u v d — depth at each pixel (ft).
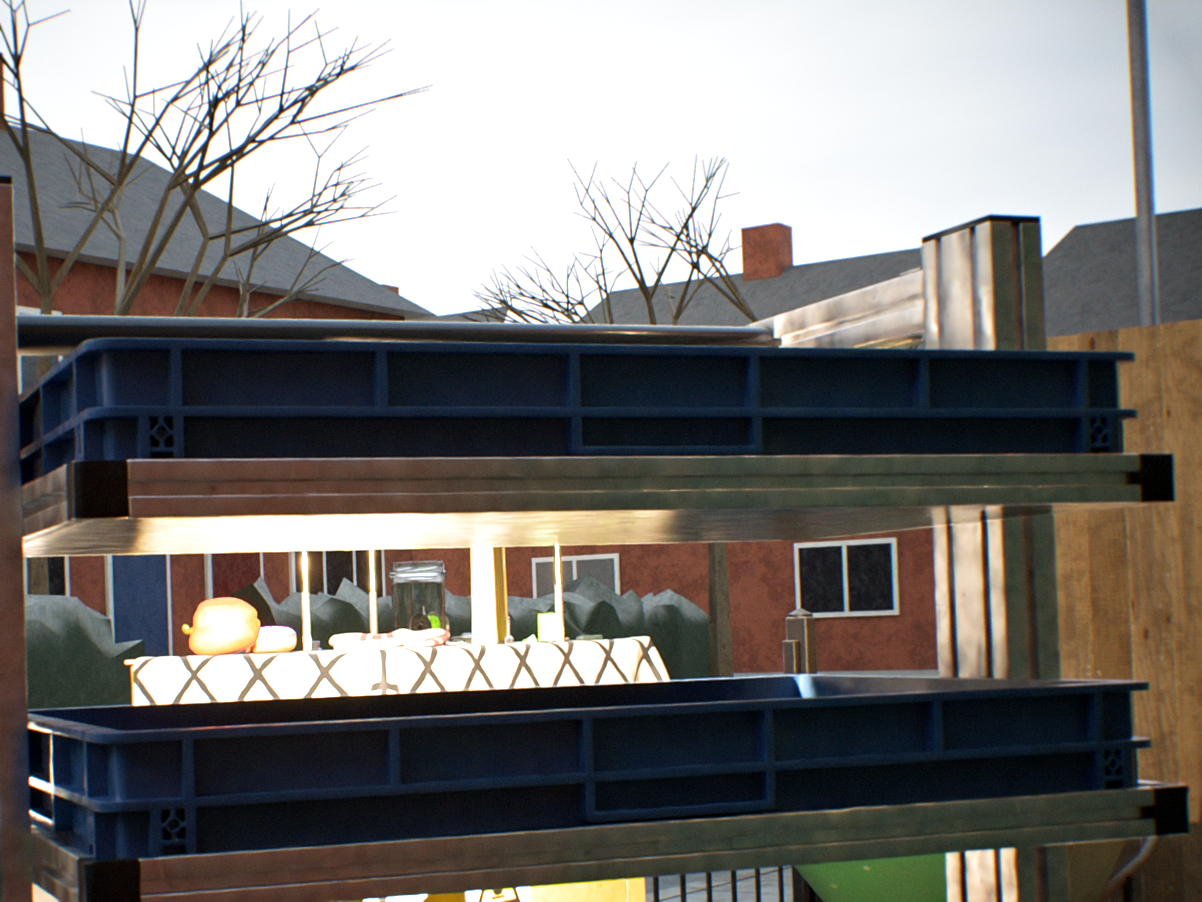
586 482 3.473
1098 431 3.845
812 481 3.615
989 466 3.709
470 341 5.001
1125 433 16.651
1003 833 3.692
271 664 8.513
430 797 3.406
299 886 3.260
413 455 3.418
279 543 4.282
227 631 8.888
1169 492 3.837
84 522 3.288
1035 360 3.804
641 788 3.533
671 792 3.551
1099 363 3.874
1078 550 16.897
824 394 3.678
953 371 3.768
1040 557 4.397
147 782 3.252
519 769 3.460
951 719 3.741
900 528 4.622
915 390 3.727
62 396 3.653
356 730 3.334
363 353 3.387
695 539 4.847
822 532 4.695
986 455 3.708
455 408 3.410
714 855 3.501
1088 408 3.823
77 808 3.606
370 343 3.365
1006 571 4.368
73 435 3.496
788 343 5.251
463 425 3.449
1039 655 4.388
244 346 3.295
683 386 3.586
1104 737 3.848
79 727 3.455
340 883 3.282
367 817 3.369
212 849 3.282
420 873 3.344
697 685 4.937
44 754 3.946
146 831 3.248
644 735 3.538
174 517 3.218
